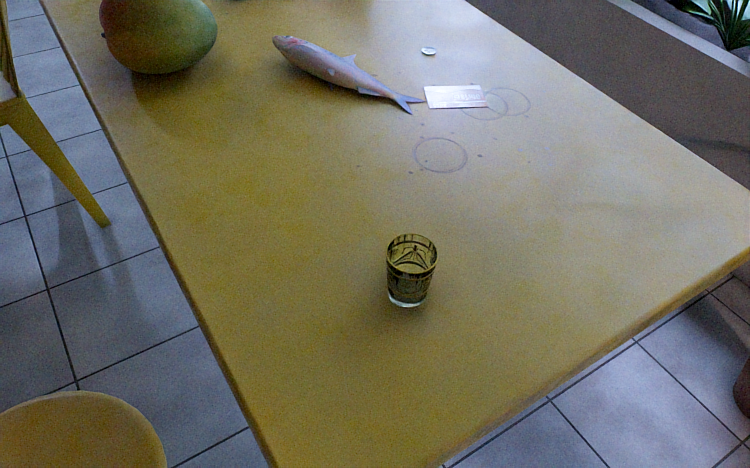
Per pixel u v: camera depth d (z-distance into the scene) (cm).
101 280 150.8
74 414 79.5
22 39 229.9
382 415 49.4
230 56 87.7
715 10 161.5
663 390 136.3
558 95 84.5
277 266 60.1
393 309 57.1
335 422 48.8
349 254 61.7
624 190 70.8
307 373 51.8
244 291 57.7
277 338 54.2
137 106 78.0
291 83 83.4
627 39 163.3
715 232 66.5
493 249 63.1
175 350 137.7
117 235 161.7
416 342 54.6
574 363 54.0
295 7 99.4
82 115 198.2
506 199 68.7
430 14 99.9
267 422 48.6
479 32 96.3
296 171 70.4
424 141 75.6
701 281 61.6
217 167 70.3
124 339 139.1
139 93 80.0
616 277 61.2
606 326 56.8
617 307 58.5
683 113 156.9
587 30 173.8
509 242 64.0
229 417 127.0
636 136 78.5
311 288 58.4
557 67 89.8
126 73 83.2
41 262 154.0
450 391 51.3
